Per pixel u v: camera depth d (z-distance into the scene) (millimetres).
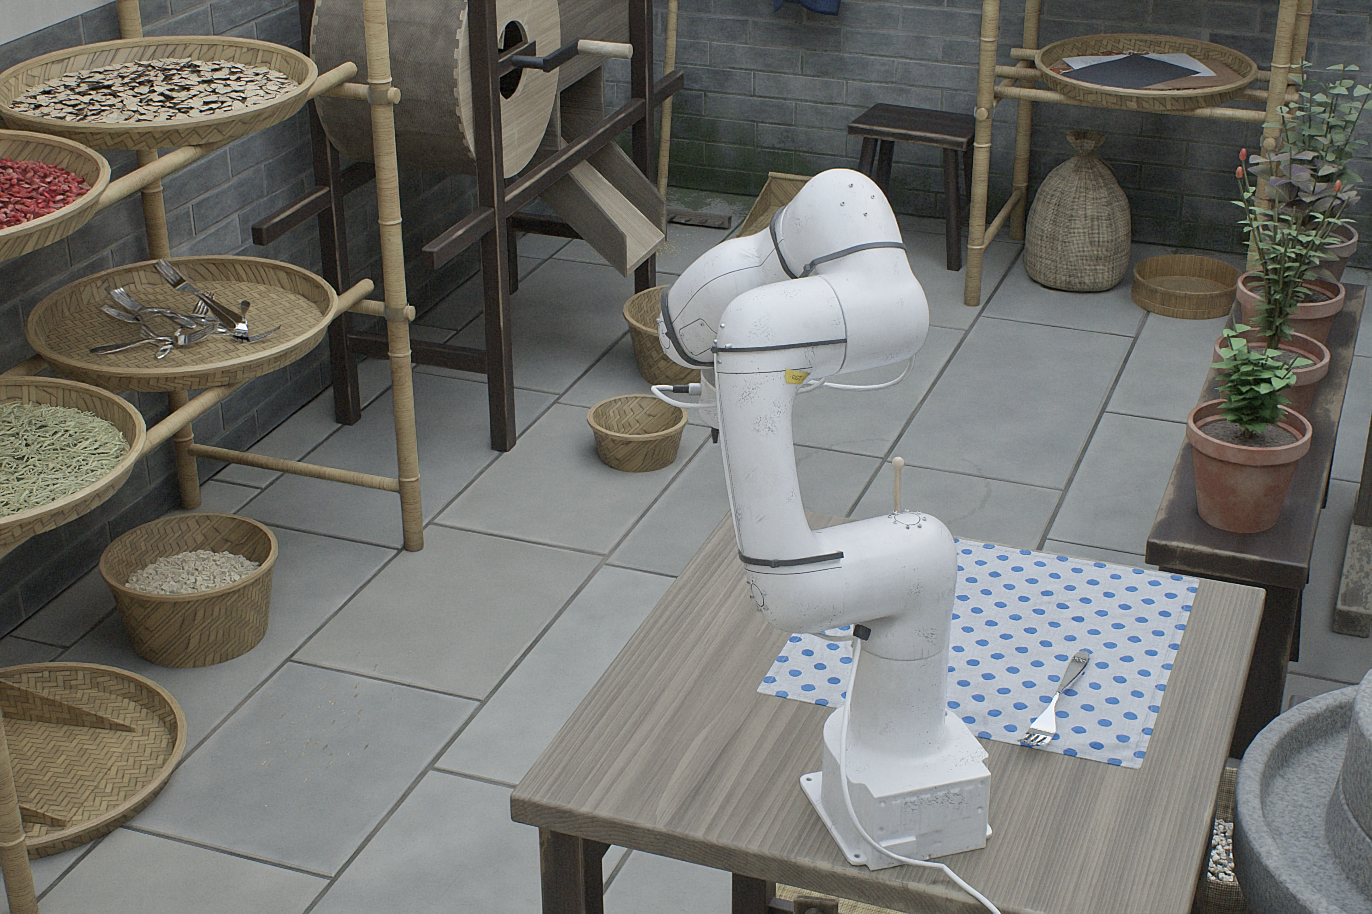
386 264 3400
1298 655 3296
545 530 3717
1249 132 4846
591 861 1815
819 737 1845
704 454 3996
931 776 1662
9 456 2836
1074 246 4686
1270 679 2979
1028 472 3920
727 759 1815
